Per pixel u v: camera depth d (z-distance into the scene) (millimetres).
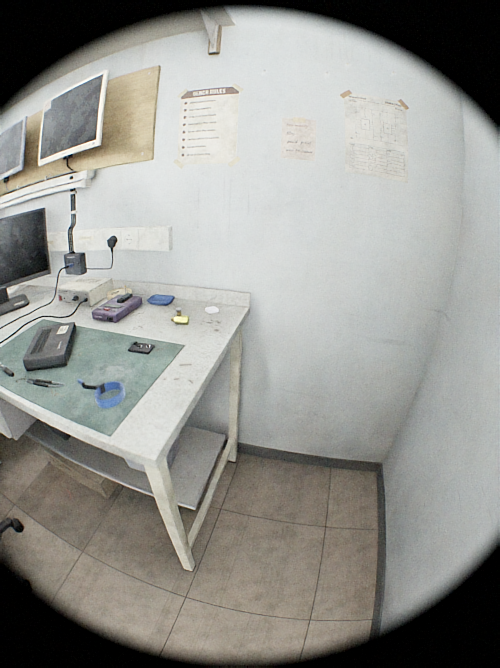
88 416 520
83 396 571
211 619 655
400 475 989
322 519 1071
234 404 1193
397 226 820
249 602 730
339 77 628
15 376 600
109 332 833
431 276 855
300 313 1043
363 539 953
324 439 1273
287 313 1055
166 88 761
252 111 761
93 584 701
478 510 418
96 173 971
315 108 710
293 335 1087
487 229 569
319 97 686
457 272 784
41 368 633
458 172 662
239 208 929
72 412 523
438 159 668
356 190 807
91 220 1072
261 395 1243
